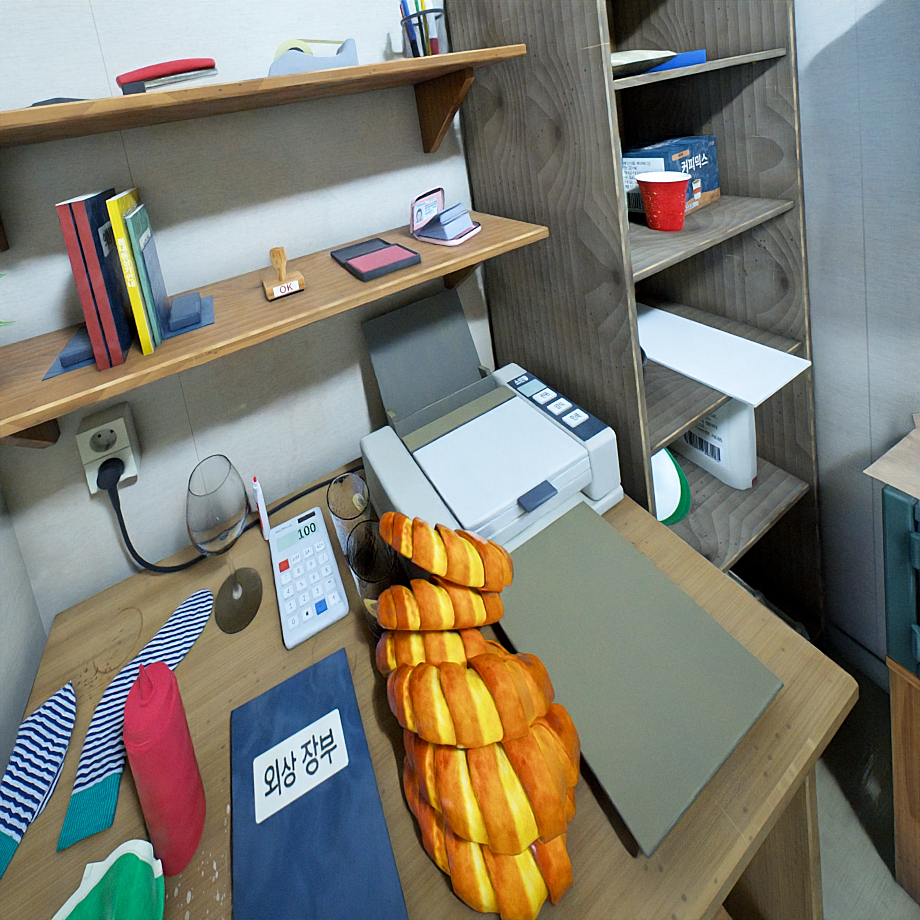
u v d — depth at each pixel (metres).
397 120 0.758
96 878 0.347
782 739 0.354
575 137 0.565
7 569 0.527
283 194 0.682
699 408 0.637
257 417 0.679
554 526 0.536
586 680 0.393
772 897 0.475
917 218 0.608
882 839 0.611
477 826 0.306
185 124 0.620
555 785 0.313
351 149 0.725
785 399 0.779
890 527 0.509
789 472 0.796
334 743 0.392
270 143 0.670
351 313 0.737
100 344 0.422
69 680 0.489
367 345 0.694
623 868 0.310
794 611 0.826
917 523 0.495
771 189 0.735
